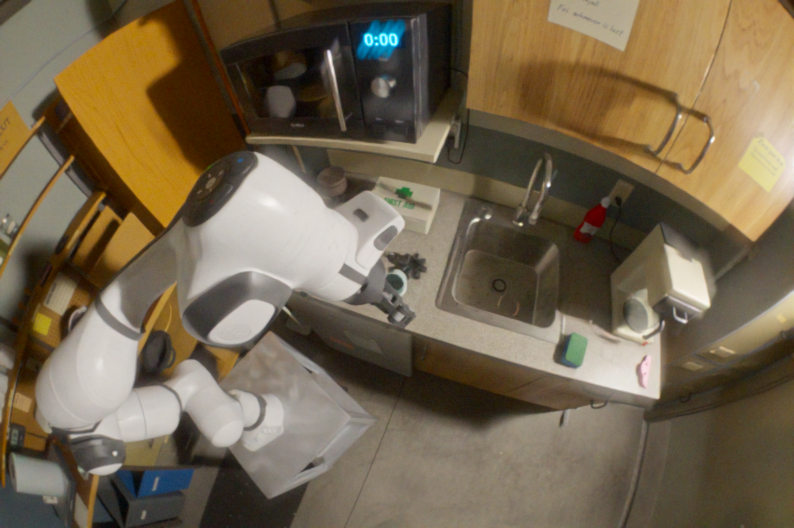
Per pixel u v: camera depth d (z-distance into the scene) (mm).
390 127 501
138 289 241
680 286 442
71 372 148
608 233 860
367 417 1179
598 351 696
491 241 1037
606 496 1033
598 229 872
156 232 1118
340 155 1094
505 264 1069
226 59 427
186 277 184
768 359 317
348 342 1306
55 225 687
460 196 1038
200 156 949
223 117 977
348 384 1603
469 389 1525
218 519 1157
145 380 1093
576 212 865
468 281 1047
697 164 258
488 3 274
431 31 383
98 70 359
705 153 231
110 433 233
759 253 300
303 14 511
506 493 1191
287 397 864
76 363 154
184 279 187
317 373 1486
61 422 139
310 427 811
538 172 738
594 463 1169
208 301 188
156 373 1062
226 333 213
